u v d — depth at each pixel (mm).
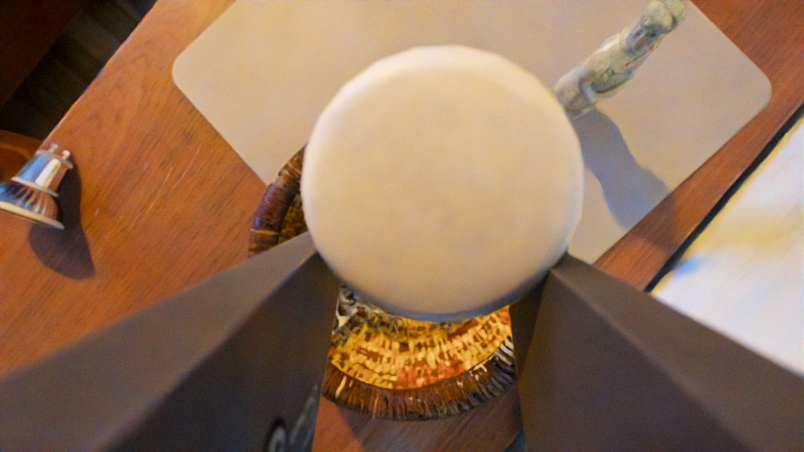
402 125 58
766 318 203
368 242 65
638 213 290
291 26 307
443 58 56
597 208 292
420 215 63
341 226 65
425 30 302
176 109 313
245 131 307
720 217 295
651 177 290
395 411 208
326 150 61
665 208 292
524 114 57
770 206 258
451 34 300
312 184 64
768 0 291
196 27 314
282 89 306
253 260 64
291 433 61
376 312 285
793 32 289
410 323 286
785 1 290
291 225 266
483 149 59
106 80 317
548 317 65
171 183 312
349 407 214
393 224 64
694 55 291
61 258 316
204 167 311
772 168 284
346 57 304
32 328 316
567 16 296
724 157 290
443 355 278
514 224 62
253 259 65
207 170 311
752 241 250
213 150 311
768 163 292
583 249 292
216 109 309
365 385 216
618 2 294
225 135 308
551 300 64
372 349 285
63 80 1229
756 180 290
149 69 315
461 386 209
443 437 297
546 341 65
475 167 60
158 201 312
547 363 64
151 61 315
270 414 51
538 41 297
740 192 296
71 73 1228
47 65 1232
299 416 65
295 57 306
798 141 281
